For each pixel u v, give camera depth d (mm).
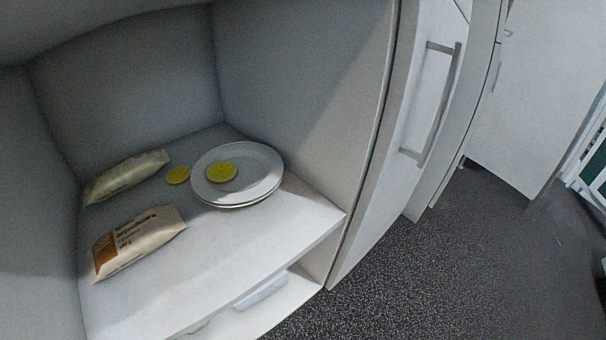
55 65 198
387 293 542
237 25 302
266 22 248
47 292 105
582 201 607
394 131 194
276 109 324
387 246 676
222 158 371
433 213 775
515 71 537
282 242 258
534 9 302
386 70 164
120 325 151
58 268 148
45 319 80
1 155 93
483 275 510
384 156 215
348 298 544
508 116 663
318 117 258
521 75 517
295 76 257
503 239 604
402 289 544
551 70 363
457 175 965
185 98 433
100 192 279
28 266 94
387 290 550
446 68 249
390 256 644
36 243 124
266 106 343
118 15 205
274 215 292
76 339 105
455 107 466
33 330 59
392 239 697
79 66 238
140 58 320
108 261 189
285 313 440
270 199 316
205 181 317
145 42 310
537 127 530
